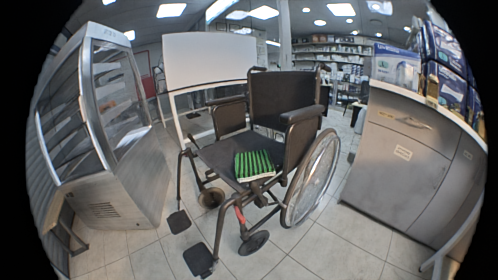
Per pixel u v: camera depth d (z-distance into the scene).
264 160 0.575
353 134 2.050
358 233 0.680
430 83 0.225
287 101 0.691
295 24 2.896
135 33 1.843
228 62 1.519
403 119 0.416
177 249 0.668
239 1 1.420
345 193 0.838
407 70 0.308
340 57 3.205
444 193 0.241
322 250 0.645
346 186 0.816
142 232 0.723
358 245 0.609
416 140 0.388
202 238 0.758
